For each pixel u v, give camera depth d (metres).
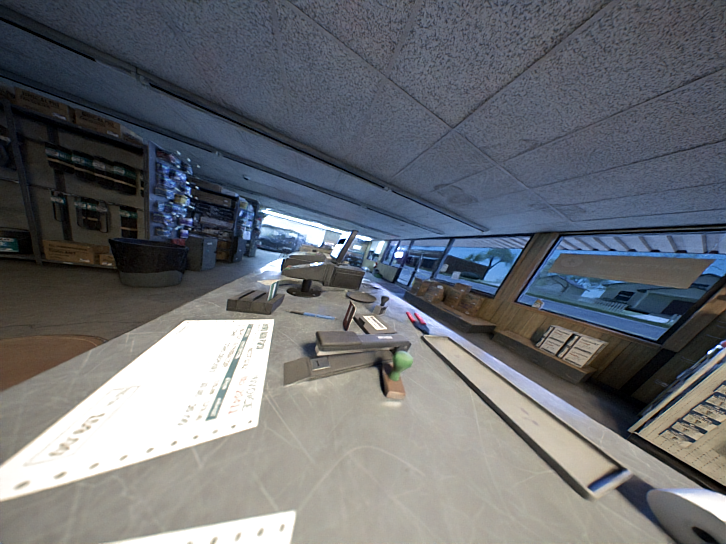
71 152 1.782
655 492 0.153
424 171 1.783
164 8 0.859
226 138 2.022
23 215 1.872
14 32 1.199
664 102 0.789
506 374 0.344
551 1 0.588
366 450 0.155
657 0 0.541
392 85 0.984
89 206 1.918
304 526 0.106
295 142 1.746
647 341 1.731
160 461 0.120
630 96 0.795
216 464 0.124
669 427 1.067
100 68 1.356
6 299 1.240
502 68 0.799
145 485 0.108
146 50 1.109
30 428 0.121
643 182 1.284
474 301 3.307
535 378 1.811
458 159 1.484
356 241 10.779
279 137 1.694
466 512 0.128
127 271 1.770
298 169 2.449
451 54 0.789
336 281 0.755
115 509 0.097
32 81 1.716
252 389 0.188
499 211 2.352
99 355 0.189
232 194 3.582
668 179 1.208
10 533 0.084
